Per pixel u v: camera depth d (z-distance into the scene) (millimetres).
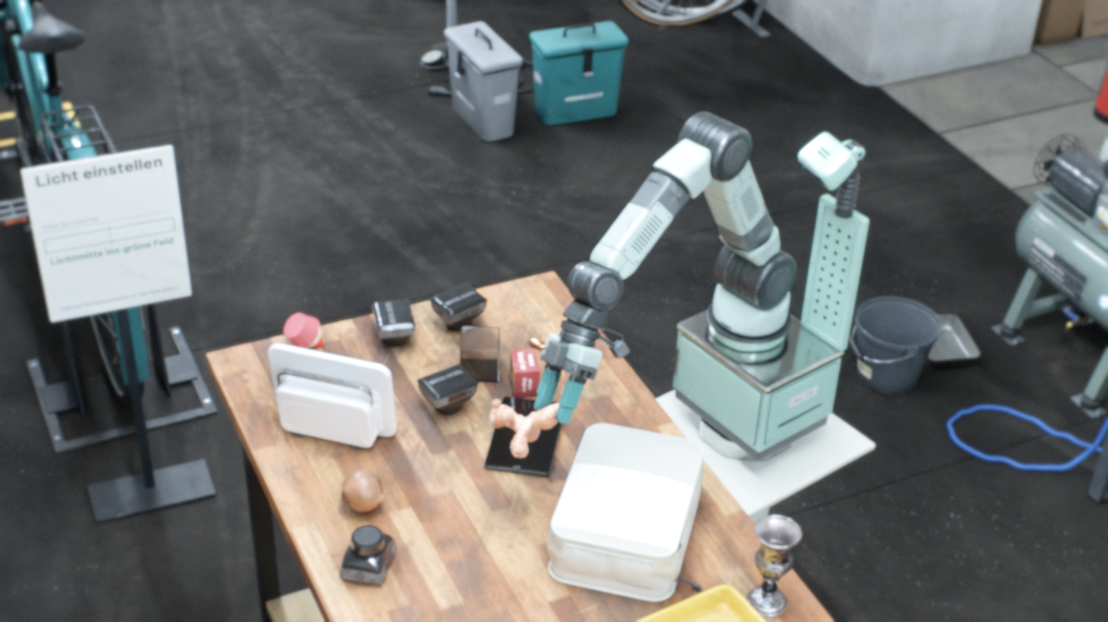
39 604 3713
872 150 5548
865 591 3828
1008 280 4922
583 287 2620
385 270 4863
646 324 4679
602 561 2609
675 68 6004
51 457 4128
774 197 5276
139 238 3593
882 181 5380
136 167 3489
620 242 2629
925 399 4433
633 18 6341
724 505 2830
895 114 5764
